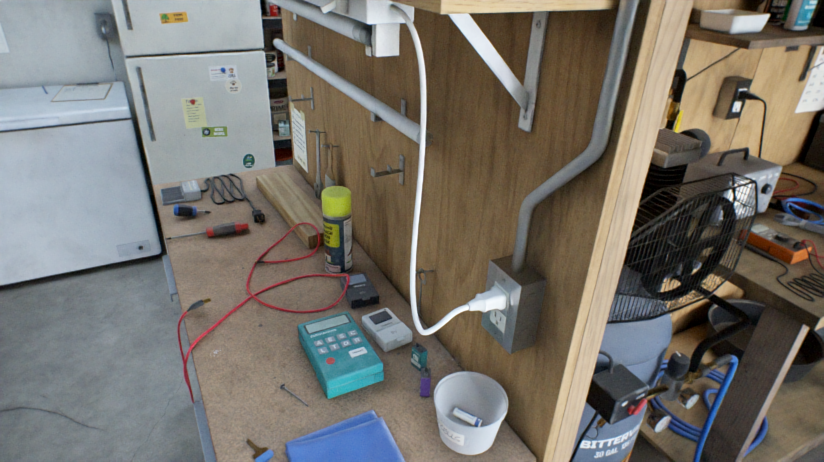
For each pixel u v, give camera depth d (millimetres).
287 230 1416
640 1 509
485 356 909
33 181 2452
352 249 1343
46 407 1999
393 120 920
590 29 569
